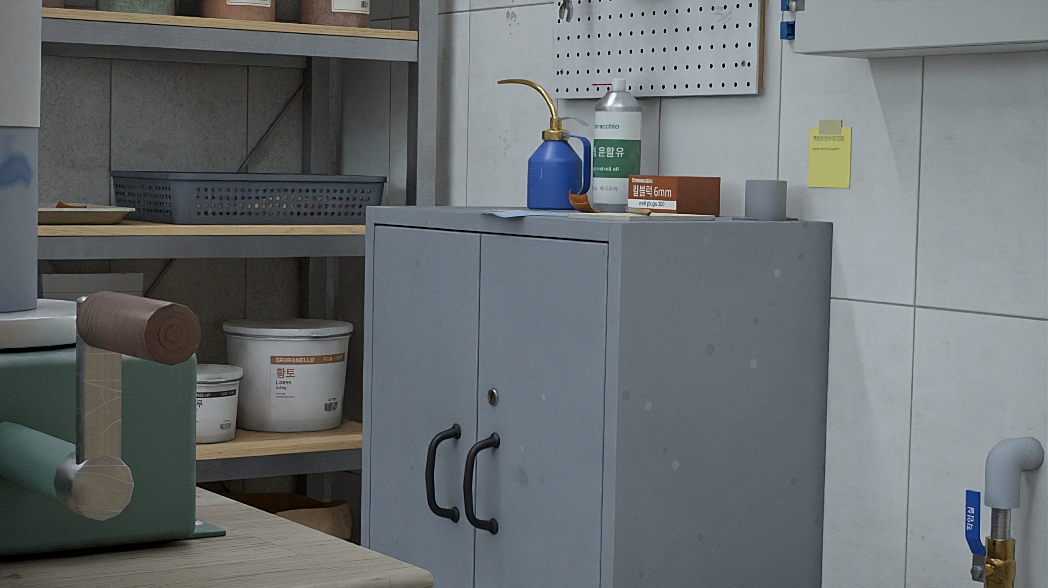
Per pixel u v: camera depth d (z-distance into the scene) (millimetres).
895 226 2306
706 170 2598
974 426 2208
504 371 2418
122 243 2815
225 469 2933
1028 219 2135
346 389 3449
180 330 632
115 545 817
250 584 751
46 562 784
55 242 2758
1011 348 2160
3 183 804
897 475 2312
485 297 2451
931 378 2263
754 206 2389
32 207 824
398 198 3281
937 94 2245
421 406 2588
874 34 2159
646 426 2251
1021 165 2142
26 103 813
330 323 3231
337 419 3180
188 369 814
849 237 2371
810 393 2392
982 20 2026
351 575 771
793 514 2390
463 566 2508
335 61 3438
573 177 2699
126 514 803
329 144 3442
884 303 2325
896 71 2299
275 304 3404
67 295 3108
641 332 2237
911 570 2296
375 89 3339
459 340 2505
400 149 3273
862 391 2358
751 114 2519
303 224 3042
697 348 2286
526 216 2371
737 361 2322
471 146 3086
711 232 2285
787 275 2357
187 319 633
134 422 802
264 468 2970
